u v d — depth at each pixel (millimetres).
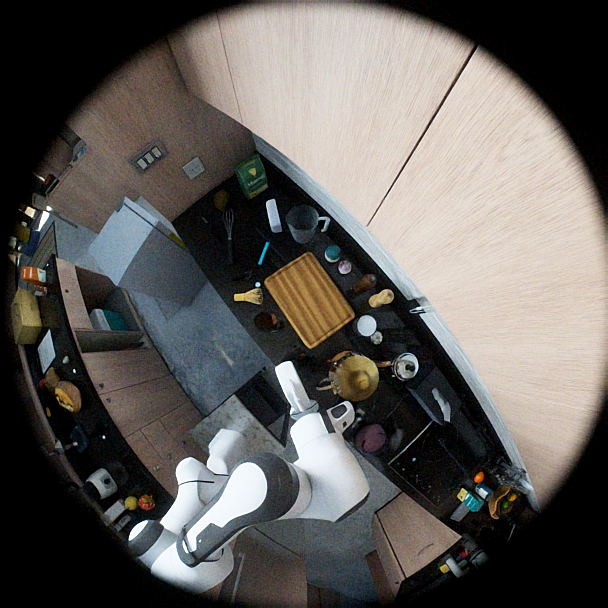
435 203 176
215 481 489
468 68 56
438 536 793
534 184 79
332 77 136
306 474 260
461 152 113
